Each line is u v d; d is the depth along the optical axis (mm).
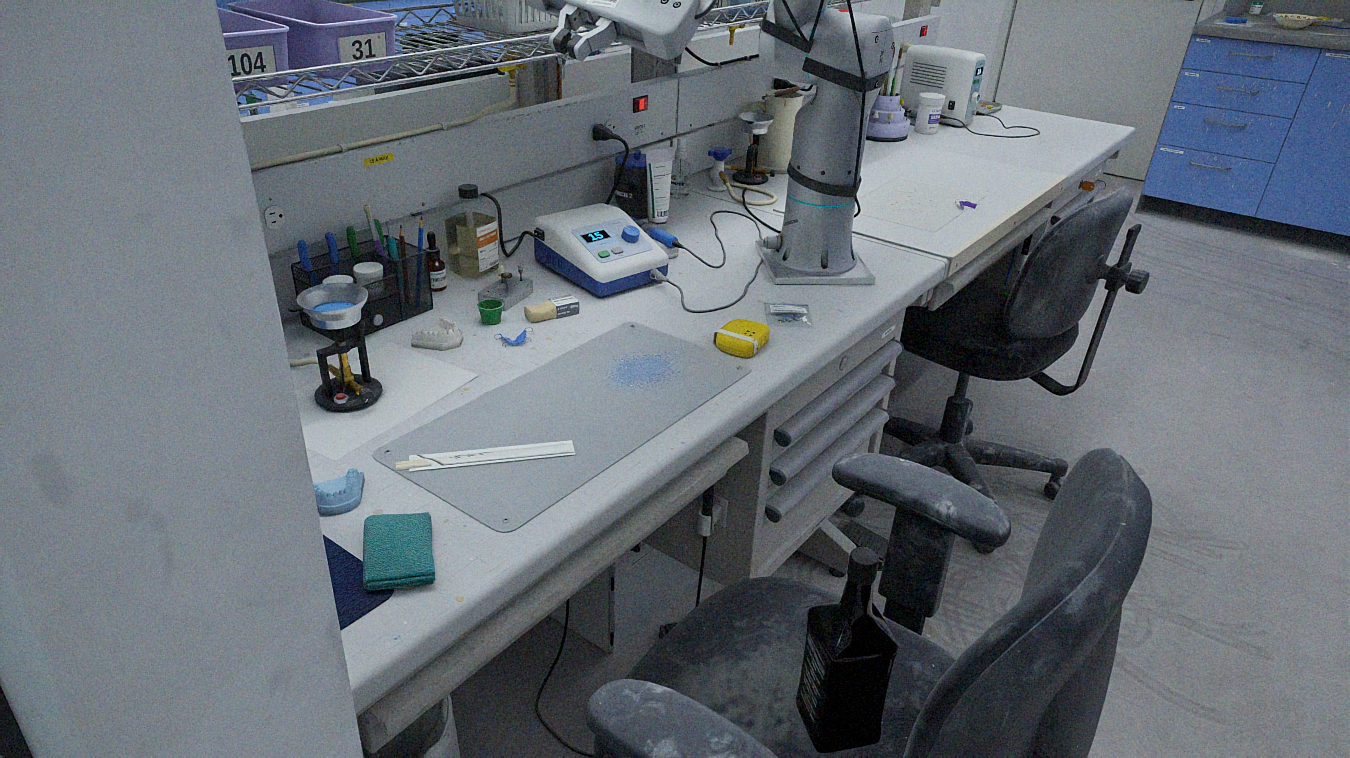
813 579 2182
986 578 2215
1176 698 1924
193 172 343
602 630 1914
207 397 378
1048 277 1951
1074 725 839
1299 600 2206
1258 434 2855
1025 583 1088
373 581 892
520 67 1492
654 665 1228
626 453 1125
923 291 1681
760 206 1967
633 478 1085
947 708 743
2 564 341
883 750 1116
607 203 1793
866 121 1531
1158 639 2068
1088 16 5023
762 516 1536
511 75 1515
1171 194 4535
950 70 2585
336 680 495
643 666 1232
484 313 1404
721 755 856
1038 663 731
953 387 3026
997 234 1924
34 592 350
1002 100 5453
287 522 432
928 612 1315
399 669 845
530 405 1213
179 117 333
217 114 343
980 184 2153
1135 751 1803
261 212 1289
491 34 1376
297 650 465
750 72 2158
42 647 361
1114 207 1960
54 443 337
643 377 1292
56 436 336
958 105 2605
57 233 314
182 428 374
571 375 1287
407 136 1452
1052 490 2489
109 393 346
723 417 1215
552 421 1181
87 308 330
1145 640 2063
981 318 2235
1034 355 2107
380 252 1391
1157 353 3310
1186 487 2589
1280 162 4225
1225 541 2386
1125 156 5170
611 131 1771
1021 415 2889
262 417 402
